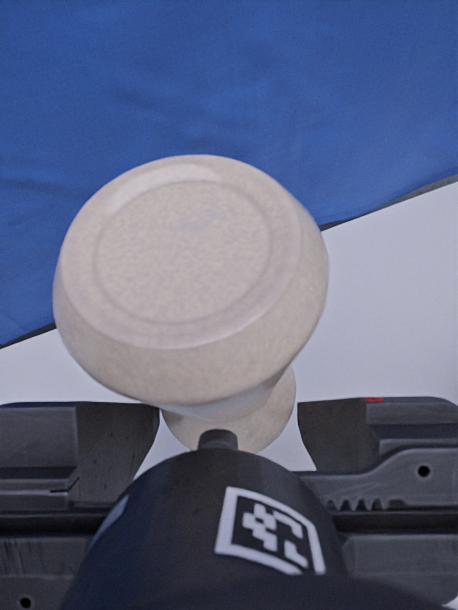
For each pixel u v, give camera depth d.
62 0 0.143
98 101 0.176
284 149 0.241
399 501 0.107
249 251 0.096
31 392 0.267
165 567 0.055
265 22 0.176
